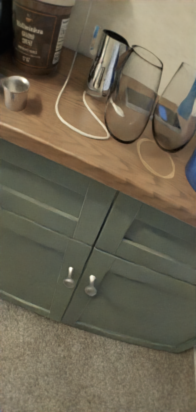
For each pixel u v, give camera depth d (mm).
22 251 542
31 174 370
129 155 352
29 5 290
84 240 456
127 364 944
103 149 334
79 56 507
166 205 338
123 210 383
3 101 308
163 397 908
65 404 762
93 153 320
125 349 981
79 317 790
